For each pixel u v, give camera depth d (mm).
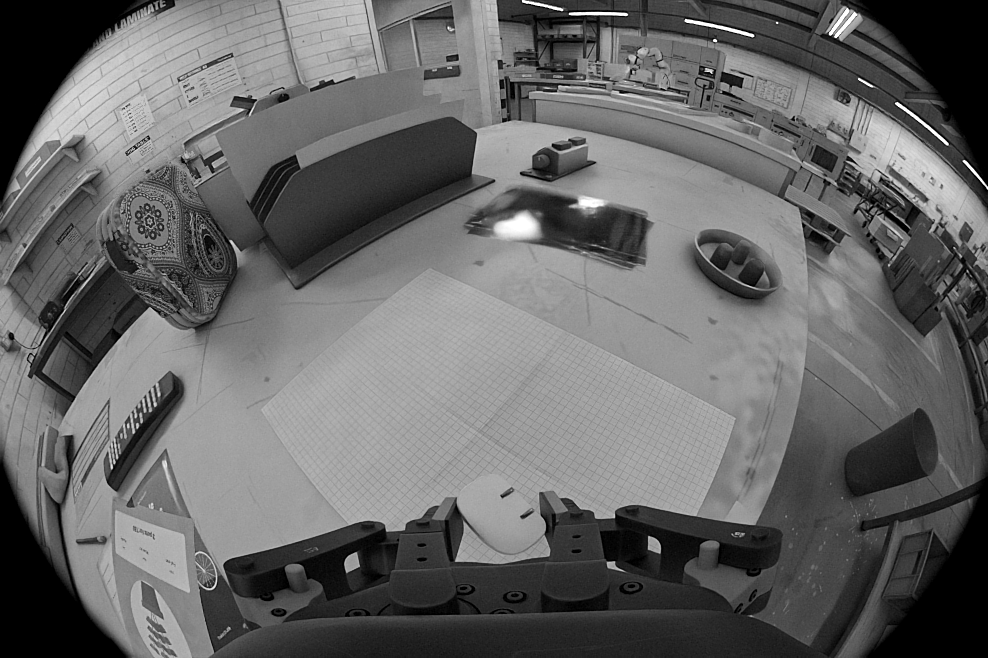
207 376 221
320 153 221
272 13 703
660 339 218
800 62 2193
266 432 185
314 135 285
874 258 1556
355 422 190
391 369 217
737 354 202
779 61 2603
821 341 1043
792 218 359
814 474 667
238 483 156
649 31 4173
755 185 464
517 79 2247
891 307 1122
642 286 256
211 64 718
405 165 316
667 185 405
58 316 467
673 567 56
